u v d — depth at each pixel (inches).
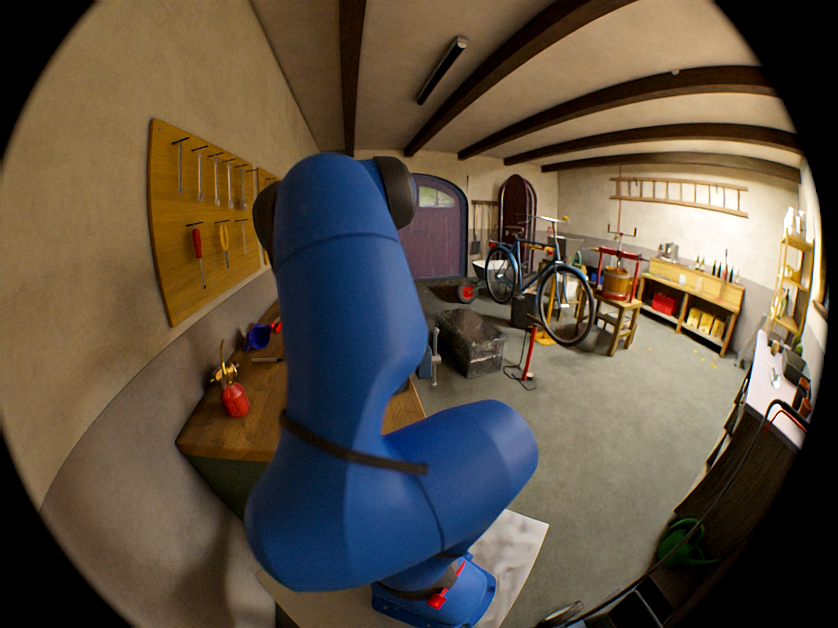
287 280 6.13
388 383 5.50
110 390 10.28
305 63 54.34
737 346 54.75
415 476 5.38
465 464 5.67
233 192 36.64
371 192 7.30
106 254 11.24
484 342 80.72
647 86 35.41
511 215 189.63
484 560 10.91
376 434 5.13
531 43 37.07
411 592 6.69
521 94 75.44
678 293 103.62
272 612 14.93
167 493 12.58
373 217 6.78
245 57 30.58
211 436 19.08
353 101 78.00
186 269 23.86
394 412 25.05
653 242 120.86
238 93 32.64
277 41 39.94
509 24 36.24
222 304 34.09
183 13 9.02
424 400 74.52
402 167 10.94
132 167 12.93
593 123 84.63
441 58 57.41
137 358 14.67
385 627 6.39
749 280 46.55
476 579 8.22
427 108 99.49
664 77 27.59
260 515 3.91
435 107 98.07
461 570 8.54
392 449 6.07
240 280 40.28
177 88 15.85
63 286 6.34
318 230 6.07
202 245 27.64
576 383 73.87
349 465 4.46
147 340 16.56
